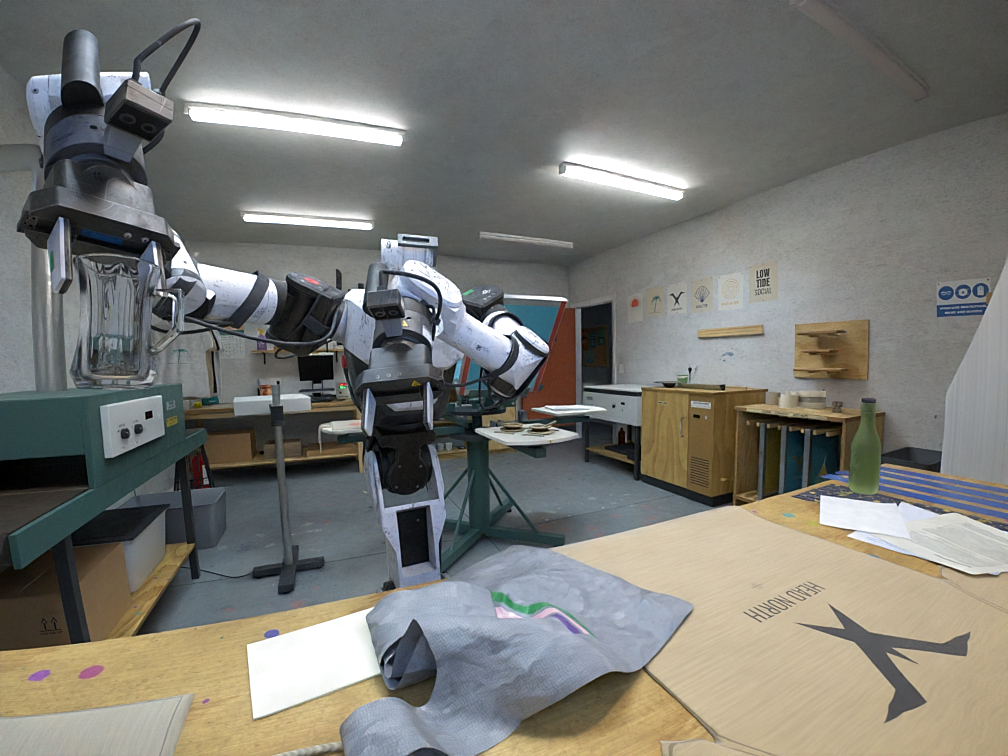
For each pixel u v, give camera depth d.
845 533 0.701
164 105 0.323
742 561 0.618
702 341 4.172
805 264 3.162
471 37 1.735
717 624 0.469
